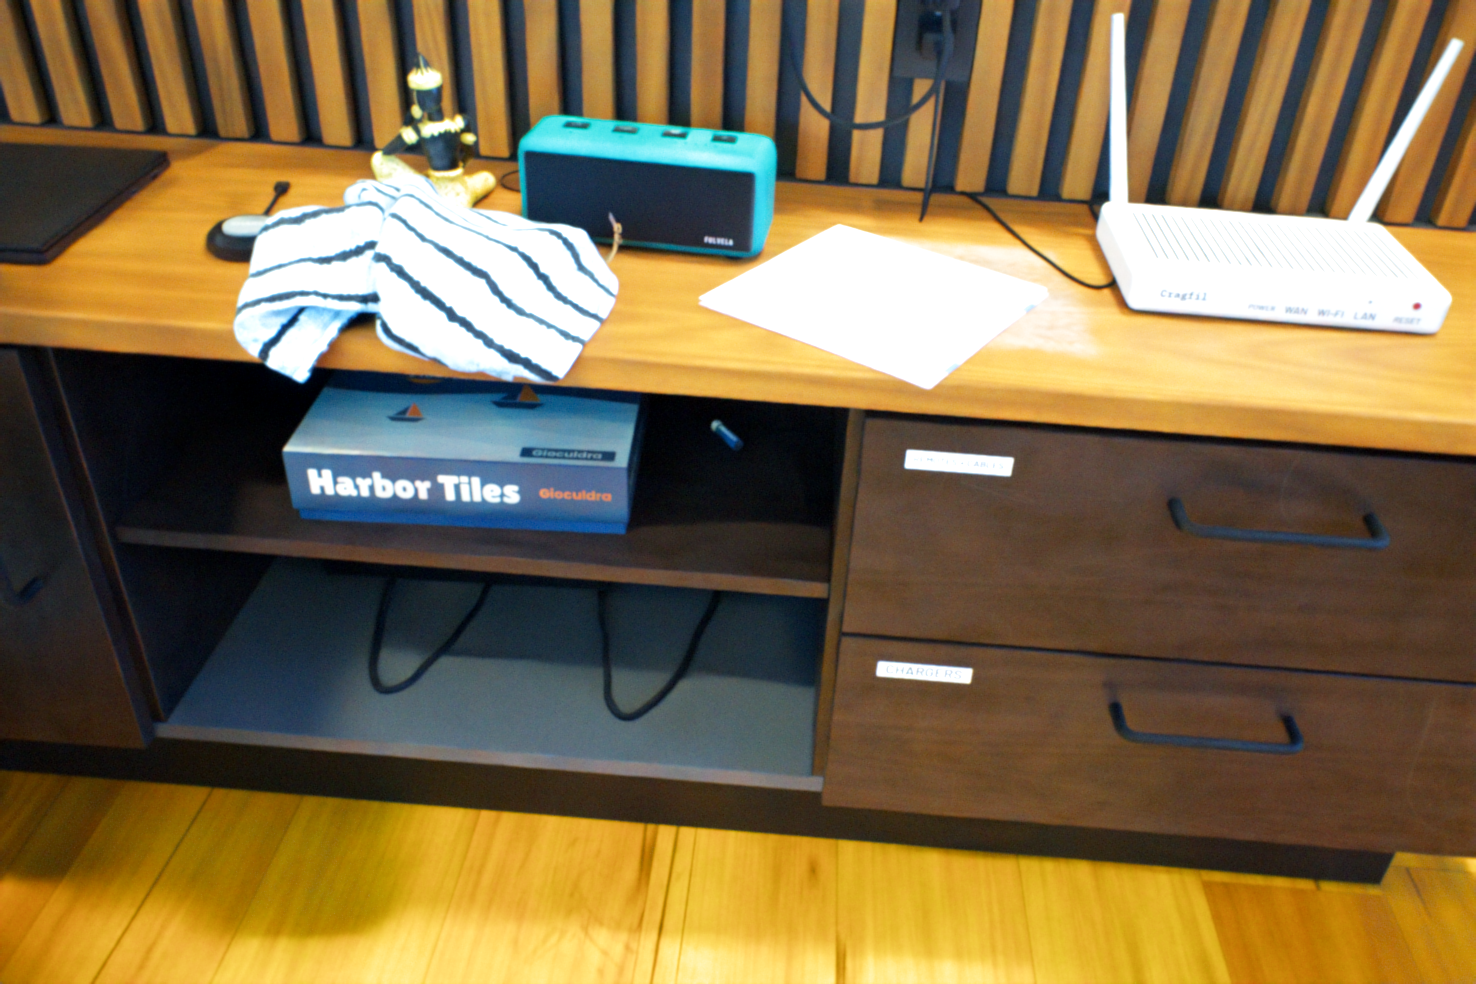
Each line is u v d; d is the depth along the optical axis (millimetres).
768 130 1093
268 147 1118
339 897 1087
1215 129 1069
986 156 1094
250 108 1126
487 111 1098
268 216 932
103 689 1018
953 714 977
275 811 1164
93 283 860
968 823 1148
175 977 1012
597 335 835
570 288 847
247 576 1205
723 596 1257
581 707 1110
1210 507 853
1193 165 1088
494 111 1098
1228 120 1084
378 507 970
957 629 928
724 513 1020
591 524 982
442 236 815
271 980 1015
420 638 1177
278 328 809
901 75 1054
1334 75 1038
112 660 999
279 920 1064
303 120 1128
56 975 1008
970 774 1013
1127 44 1053
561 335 812
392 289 777
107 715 1035
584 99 1087
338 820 1159
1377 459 824
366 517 979
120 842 1124
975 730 985
